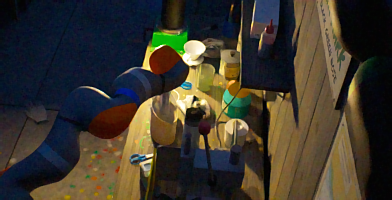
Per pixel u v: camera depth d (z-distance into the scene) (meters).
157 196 2.391
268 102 2.880
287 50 2.473
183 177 2.057
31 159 1.866
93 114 1.915
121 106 1.970
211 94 2.948
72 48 4.387
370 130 0.829
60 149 1.873
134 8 4.903
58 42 4.423
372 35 1.018
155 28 3.168
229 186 2.042
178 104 2.834
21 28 4.500
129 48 4.473
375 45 1.013
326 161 1.569
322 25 1.767
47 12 4.705
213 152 2.050
